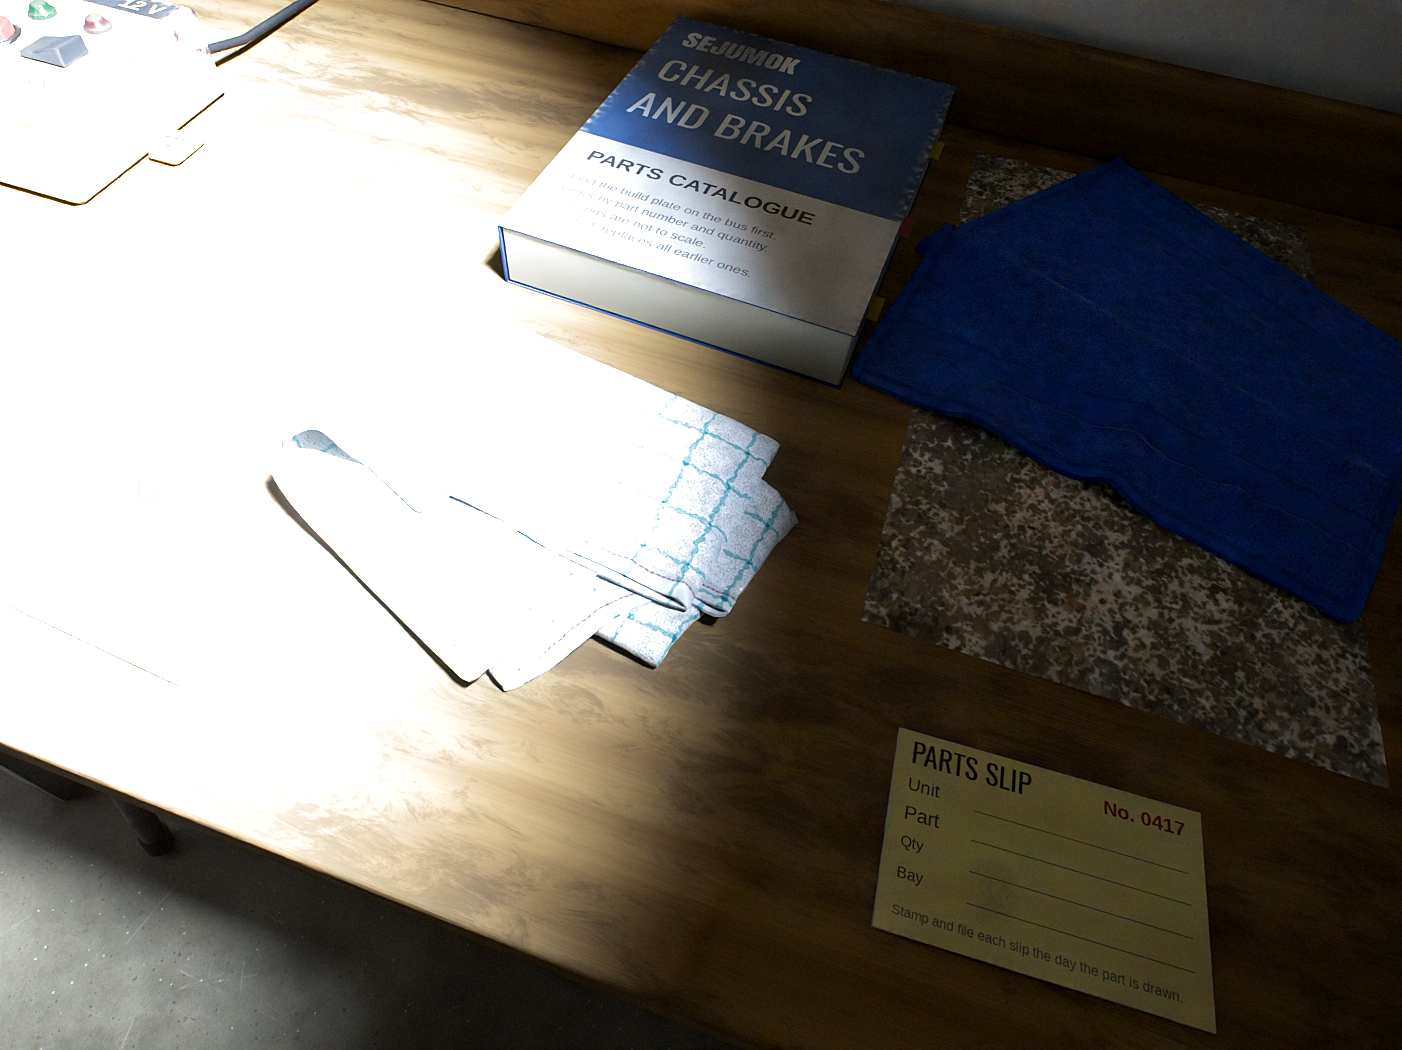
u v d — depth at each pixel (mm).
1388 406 506
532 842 342
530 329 509
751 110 584
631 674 386
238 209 556
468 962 982
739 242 502
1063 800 362
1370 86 584
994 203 608
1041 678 397
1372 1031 321
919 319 527
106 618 384
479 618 384
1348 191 610
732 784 360
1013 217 593
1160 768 375
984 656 401
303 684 374
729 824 351
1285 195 626
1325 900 347
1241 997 325
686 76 604
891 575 424
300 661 380
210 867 1024
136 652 376
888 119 588
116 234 536
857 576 423
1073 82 614
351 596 400
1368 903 348
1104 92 612
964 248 551
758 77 609
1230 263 578
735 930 328
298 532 419
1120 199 613
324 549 414
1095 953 329
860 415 485
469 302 519
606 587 396
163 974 958
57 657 375
